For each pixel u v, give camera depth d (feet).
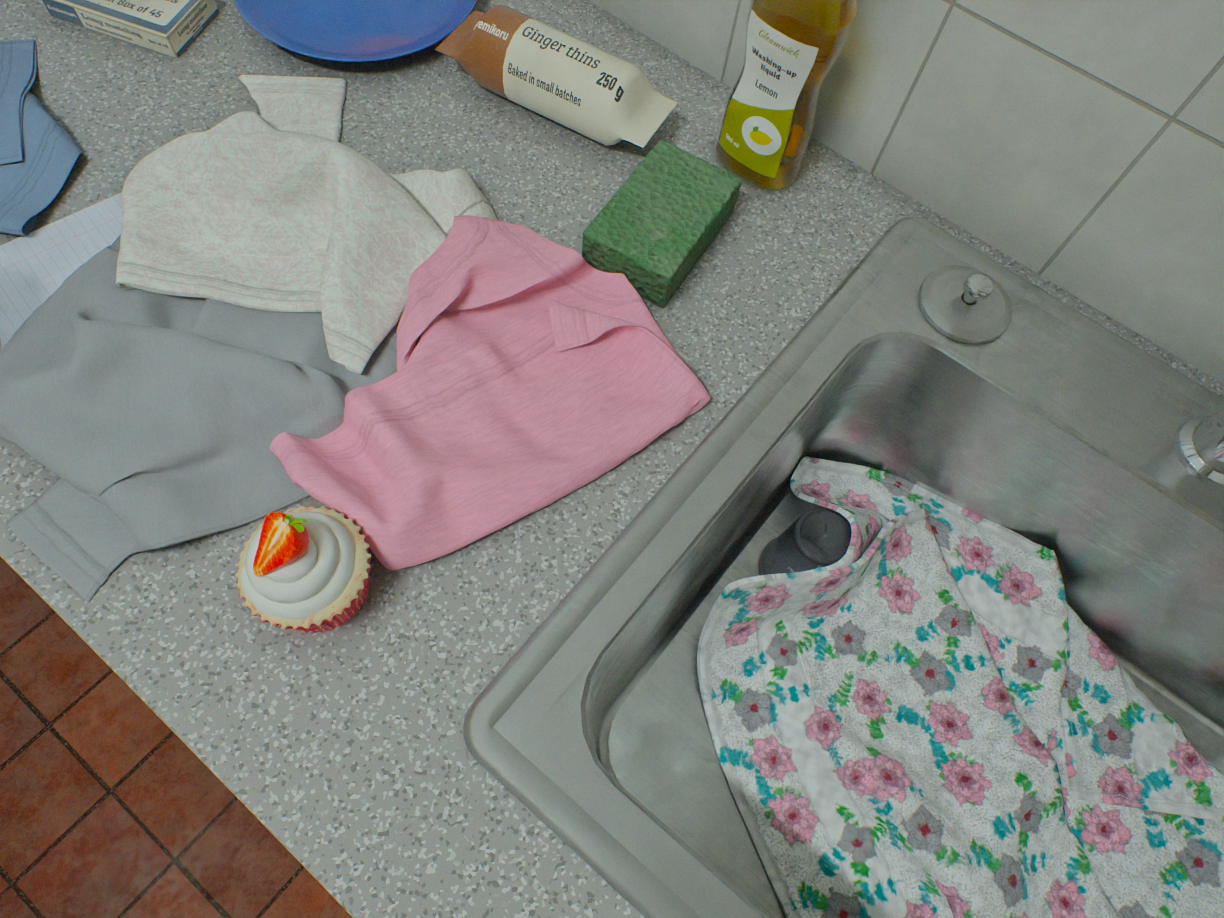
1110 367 1.868
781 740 1.967
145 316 1.665
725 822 1.897
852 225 2.013
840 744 1.910
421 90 2.104
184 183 1.801
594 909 1.308
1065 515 1.953
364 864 1.311
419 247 1.776
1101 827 1.945
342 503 1.452
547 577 1.548
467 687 1.446
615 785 1.390
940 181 1.986
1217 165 1.582
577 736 1.417
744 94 1.869
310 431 1.616
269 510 1.558
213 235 1.808
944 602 2.131
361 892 1.293
